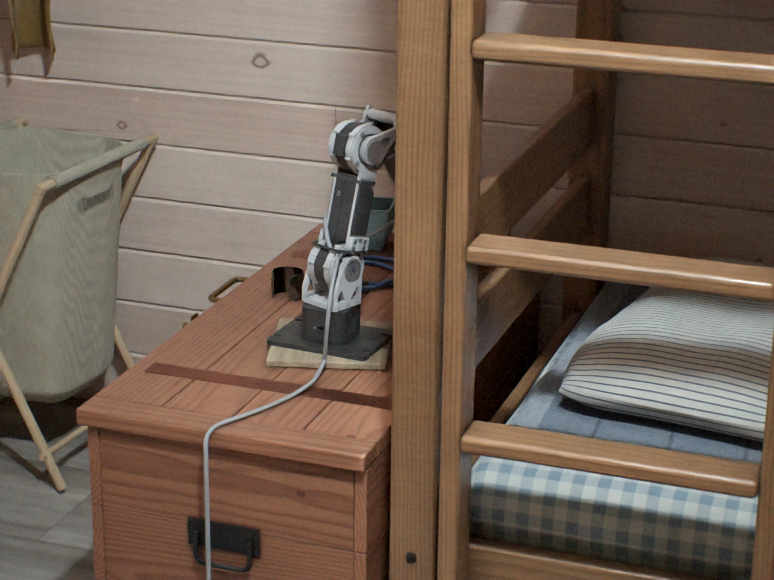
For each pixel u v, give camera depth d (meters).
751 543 2.433
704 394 2.601
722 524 2.446
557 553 2.513
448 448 2.421
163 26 3.644
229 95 3.647
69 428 3.862
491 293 2.761
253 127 3.647
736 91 3.287
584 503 2.505
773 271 2.229
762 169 3.316
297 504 2.654
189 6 3.610
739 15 3.241
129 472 2.740
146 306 3.872
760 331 2.712
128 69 3.703
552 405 2.733
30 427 3.536
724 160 3.335
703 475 2.301
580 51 2.178
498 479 2.551
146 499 2.745
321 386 2.815
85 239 3.534
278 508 2.667
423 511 2.530
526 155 2.860
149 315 3.876
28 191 3.413
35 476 3.637
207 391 2.790
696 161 3.354
